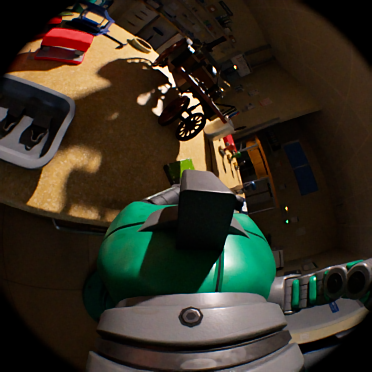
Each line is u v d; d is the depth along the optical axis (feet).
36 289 0.668
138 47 0.823
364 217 2.692
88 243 2.020
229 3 2.426
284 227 9.899
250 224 0.198
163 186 0.710
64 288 1.189
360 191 3.090
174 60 0.570
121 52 0.634
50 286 0.965
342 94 2.218
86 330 0.960
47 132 0.256
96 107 0.454
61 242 1.551
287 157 10.993
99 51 0.448
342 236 5.309
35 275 0.805
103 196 0.427
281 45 4.044
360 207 3.139
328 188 7.718
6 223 0.603
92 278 1.682
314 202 8.566
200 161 1.170
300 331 1.236
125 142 0.570
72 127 0.352
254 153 4.731
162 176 0.725
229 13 3.399
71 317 0.922
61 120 0.297
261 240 0.173
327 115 4.520
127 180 0.536
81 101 0.384
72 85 0.333
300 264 6.713
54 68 0.216
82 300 1.350
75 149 0.360
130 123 0.620
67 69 0.285
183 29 4.779
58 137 0.261
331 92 2.971
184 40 0.733
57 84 0.261
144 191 0.597
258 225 11.501
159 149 0.764
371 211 2.080
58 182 0.291
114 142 0.518
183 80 0.608
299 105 5.656
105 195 0.435
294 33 2.019
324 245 6.909
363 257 2.074
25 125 0.169
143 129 0.693
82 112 0.391
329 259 4.870
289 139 11.123
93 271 1.830
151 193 0.629
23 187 0.176
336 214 6.521
